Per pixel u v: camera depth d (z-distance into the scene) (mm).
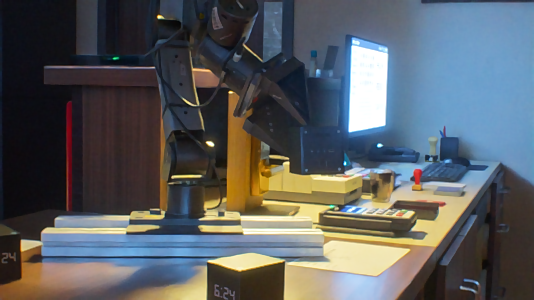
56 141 3596
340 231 1441
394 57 3133
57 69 1578
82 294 984
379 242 1363
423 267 1195
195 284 1048
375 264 1191
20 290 994
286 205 1691
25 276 1066
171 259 1194
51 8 3499
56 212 1596
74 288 1011
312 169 989
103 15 3620
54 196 3606
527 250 3000
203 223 1252
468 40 3017
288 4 3273
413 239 1397
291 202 1812
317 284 1063
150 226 1228
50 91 3530
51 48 3518
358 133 2441
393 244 1348
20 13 3296
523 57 2946
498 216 2734
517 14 2940
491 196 2598
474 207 1992
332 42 3225
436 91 3081
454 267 1450
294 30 3283
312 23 3250
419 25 3084
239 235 1217
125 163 1559
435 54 3070
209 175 1268
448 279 1368
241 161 1572
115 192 1574
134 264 1155
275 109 1107
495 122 3006
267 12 3416
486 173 2547
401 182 2226
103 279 1062
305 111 1019
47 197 3555
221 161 2277
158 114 1521
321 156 991
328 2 3217
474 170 2633
